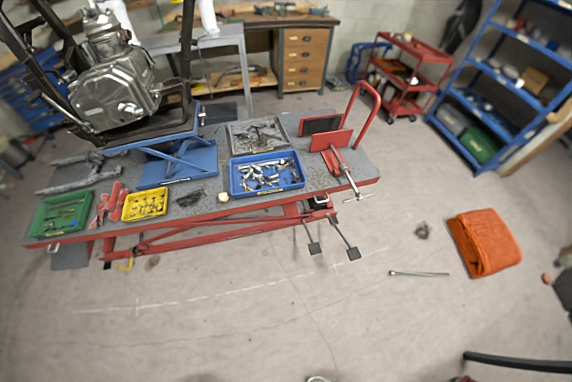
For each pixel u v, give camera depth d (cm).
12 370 53.8
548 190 147.8
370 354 83.0
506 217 129.9
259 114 204.8
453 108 174.5
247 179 84.2
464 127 162.1
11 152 140.0
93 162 84.5
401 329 89.5
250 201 77.8
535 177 159.2
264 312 96.7
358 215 133.6
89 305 89.5
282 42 170.7
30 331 71.5
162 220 71.5
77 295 91.7
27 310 78.6
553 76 93.4
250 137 101.0
